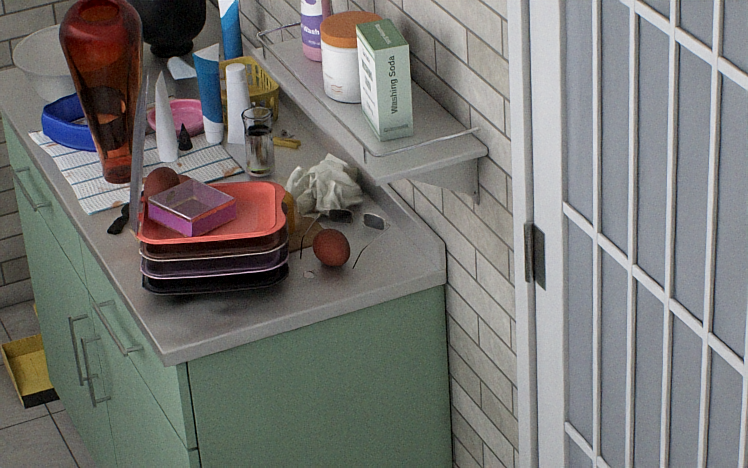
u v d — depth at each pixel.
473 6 2.836
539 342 2.967
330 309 3.160
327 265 3.253
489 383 3.186
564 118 2.690
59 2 4.488
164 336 3.103
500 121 2.859
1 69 4.506
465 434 3.357
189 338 3.094
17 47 3.872
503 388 3.134
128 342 3.406
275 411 3.227
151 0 3.860
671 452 2.666
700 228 2.419
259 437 3.239
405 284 3.200
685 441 2.617
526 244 2.878
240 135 3.620
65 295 3.872
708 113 2.323
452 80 2.986
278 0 3.665
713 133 2.306
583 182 2.697
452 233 3.159
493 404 3.195
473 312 3.167
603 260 2.705
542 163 2.781
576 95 2.643
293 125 3.685
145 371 3.336
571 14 2.590
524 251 2.890
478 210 3.030
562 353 2.898
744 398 2.410
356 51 3.024
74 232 3.600
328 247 3.213
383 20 2.966
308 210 3.394
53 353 4.211
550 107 2.706
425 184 3.213
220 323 3.125
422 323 3.269
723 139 2.307
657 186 2.496
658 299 2.579
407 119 2.954
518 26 2.702
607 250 2.665
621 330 2.711
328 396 3.259
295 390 3.224
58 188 3.538
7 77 3.948
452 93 3.000
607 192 2.636
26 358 4.606
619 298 2.690
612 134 2.575
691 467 2.620
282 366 3.189
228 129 3.624
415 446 3.394
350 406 3.289
